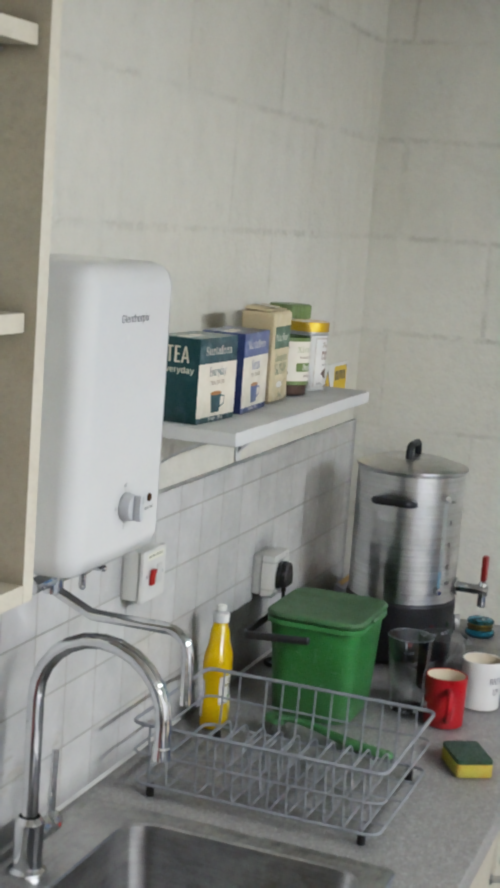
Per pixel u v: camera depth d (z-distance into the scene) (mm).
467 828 2225
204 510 2594
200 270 2457
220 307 2565
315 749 2302
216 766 2398
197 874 2130
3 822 2021
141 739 2454
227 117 2483
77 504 1714
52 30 1234
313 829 2179
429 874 2056
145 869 2156
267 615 2760
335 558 3437
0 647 1949
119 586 2289
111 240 2126
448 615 3031
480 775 2429
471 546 3393
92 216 2059
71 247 2012
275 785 2336
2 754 1993
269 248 2763
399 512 2952
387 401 3424
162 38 2201
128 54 2101
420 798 2328
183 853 2136
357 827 2198
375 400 3434
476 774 2427
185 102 2311
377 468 2962
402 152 3336
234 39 2469
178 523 2486
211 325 2536
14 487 1302
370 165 3325
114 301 1724
